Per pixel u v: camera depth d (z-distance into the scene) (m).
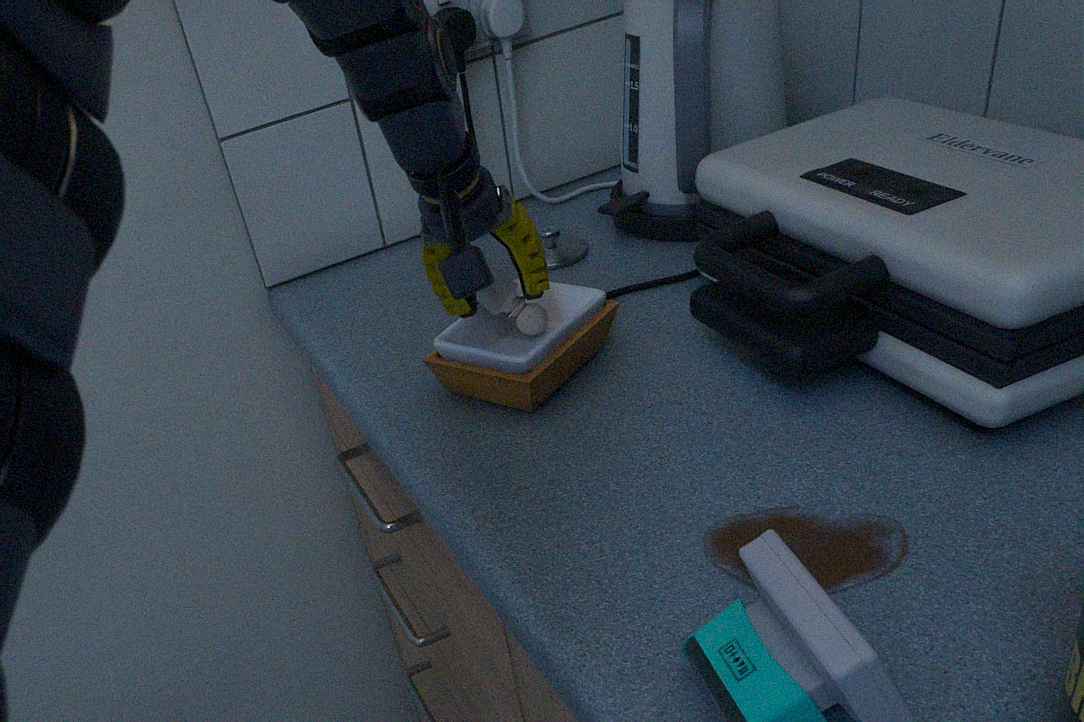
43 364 0.179
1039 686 0.421
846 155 0.655
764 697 0.411
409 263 0.947
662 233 0.863
